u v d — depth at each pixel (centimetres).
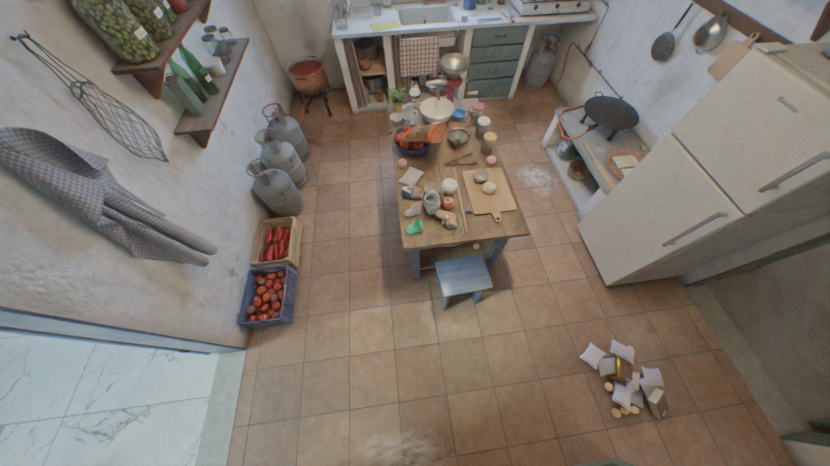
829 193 107.7
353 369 183.4
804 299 204.6
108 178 102.3
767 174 107.5
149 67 118.7
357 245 232.1
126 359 187.2
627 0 228.4
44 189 88.6
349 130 307.8
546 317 199.9
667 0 196.3
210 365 185.1
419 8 272.4
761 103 106.6
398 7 272.6
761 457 156.9
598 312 201.4
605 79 259.2
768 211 115.8
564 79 324.3
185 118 154.3
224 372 182.5
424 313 202.2
